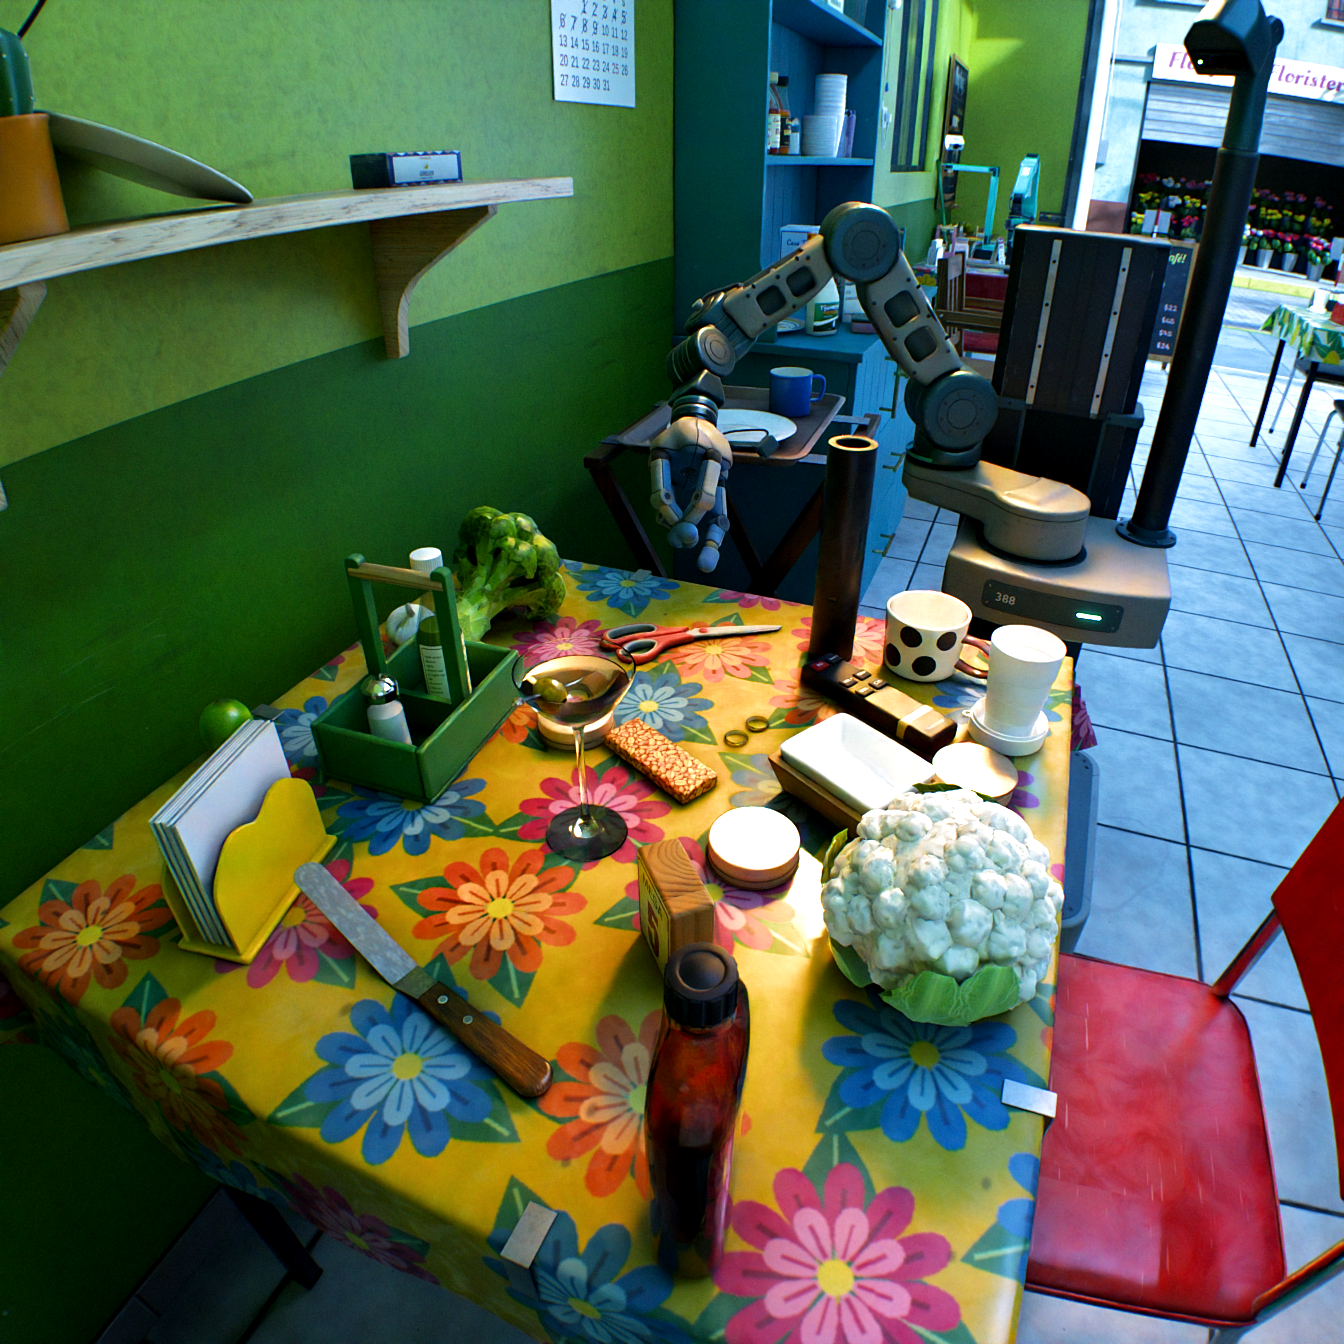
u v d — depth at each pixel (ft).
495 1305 1.670
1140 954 4.944
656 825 2.396
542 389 4.721
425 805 2.459
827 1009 1.880
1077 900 4.257
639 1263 1.416
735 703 2.907
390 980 1.927
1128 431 3.944
